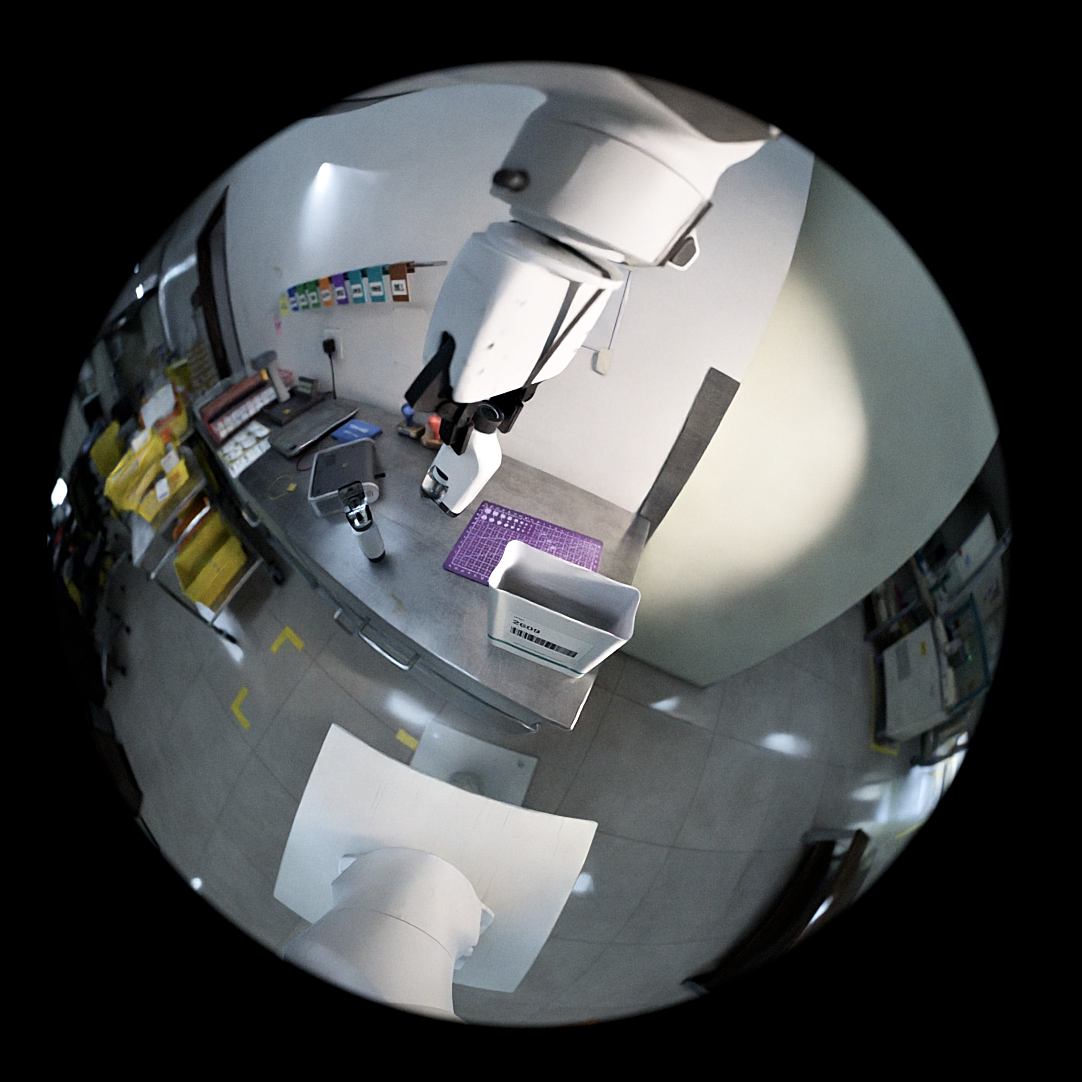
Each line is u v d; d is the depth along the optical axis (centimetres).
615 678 122.5
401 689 107.0
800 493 47.1
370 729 94.1
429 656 38.6
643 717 112.3
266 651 100.0
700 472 58.6
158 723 46.2
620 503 54.9
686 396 35.5
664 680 123.5
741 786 89.0
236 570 94.4
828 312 21.0
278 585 120.9
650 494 50.1
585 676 35.6
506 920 14.4
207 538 88.0
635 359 35.4
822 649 139.2
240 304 54.4
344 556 40.5
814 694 118.5
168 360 208.4
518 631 30.1
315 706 93.2
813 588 58.3
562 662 32.6
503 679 34.2
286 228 27.5
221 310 79.2
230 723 72.5
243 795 53.7
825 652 137.8
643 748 103.6
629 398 40.2
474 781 78.0
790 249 12.5
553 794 89.7
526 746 101.2
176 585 98.2
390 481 50.8
